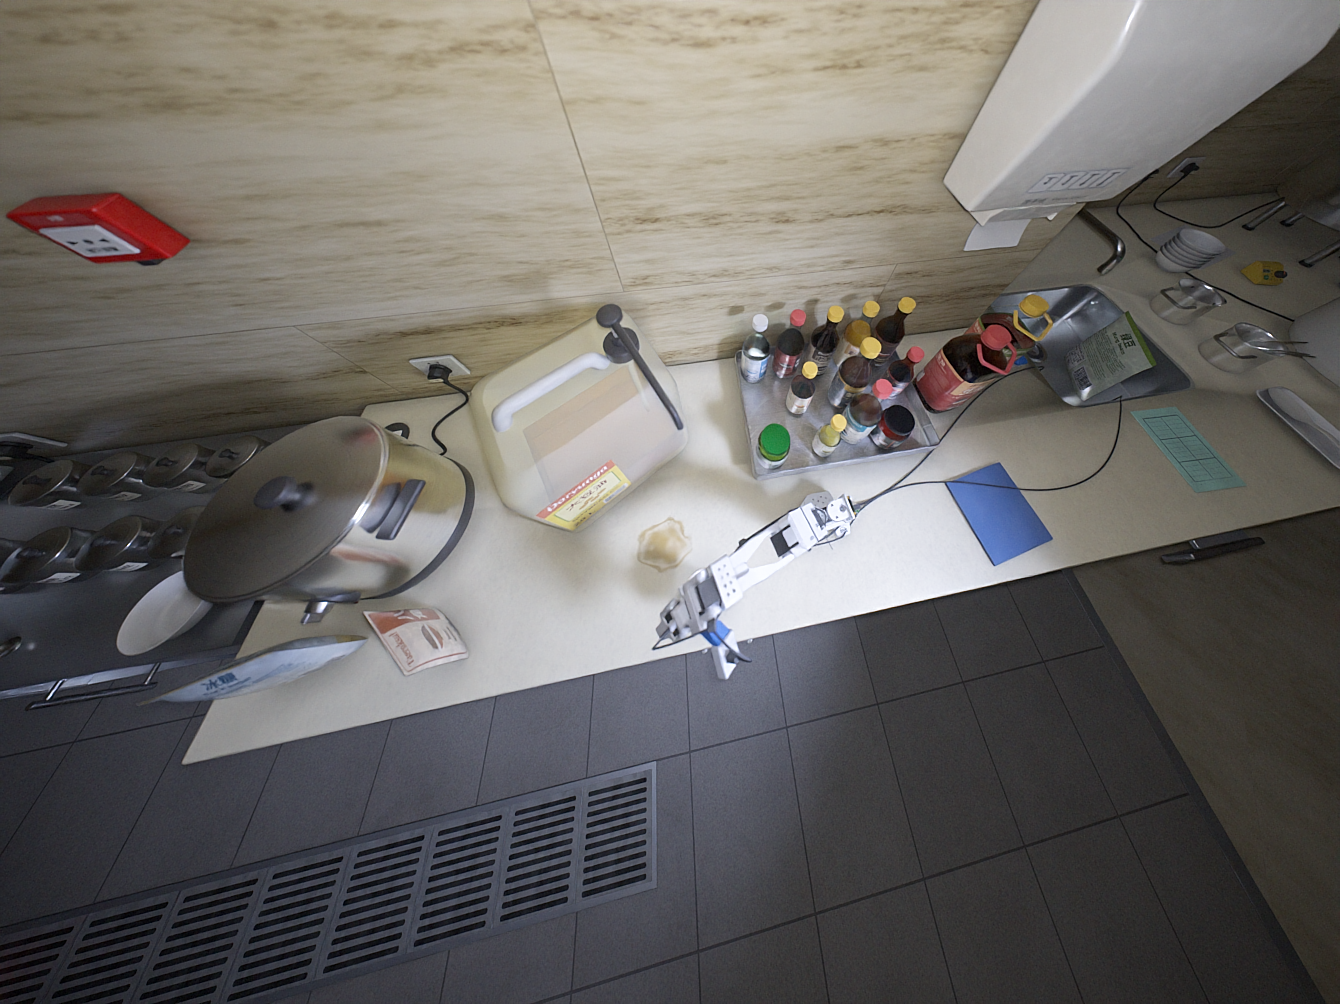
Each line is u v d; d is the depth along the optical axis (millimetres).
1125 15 364
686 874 959
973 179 573
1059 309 1353
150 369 701
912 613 1305
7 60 350
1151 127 475
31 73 360
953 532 766
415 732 1102
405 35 382
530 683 613
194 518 719
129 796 1017
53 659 657
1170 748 1116
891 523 774
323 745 1082
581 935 902
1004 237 716
